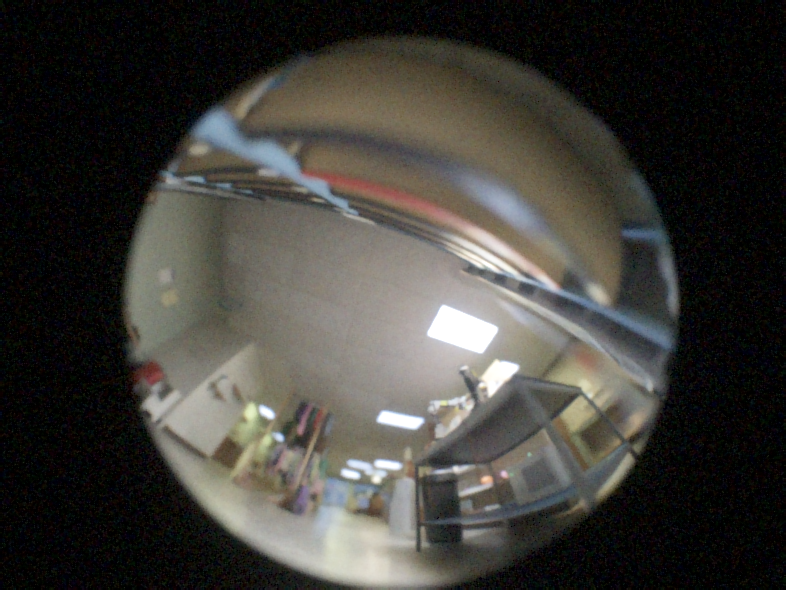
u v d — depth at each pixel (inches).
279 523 15.51
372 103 5.40
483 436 33.26
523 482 17.39
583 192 7.17
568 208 7.39
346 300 89.44
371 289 86.45
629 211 6.63
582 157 6.89
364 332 97.72
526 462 19.89
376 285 85.46
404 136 6.15
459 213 16.23
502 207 8.31
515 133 6.17
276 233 72.89
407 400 124.80
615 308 9.32
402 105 5.58
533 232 8.86
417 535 19.21
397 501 56.40
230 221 66.70
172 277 40.71
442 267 80.38
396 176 15.01
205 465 25.26
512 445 39.48
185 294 53.14
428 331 96.05
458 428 30.12
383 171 14.79
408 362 106.61
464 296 86.35
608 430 38.00
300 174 14.28
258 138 5.47
